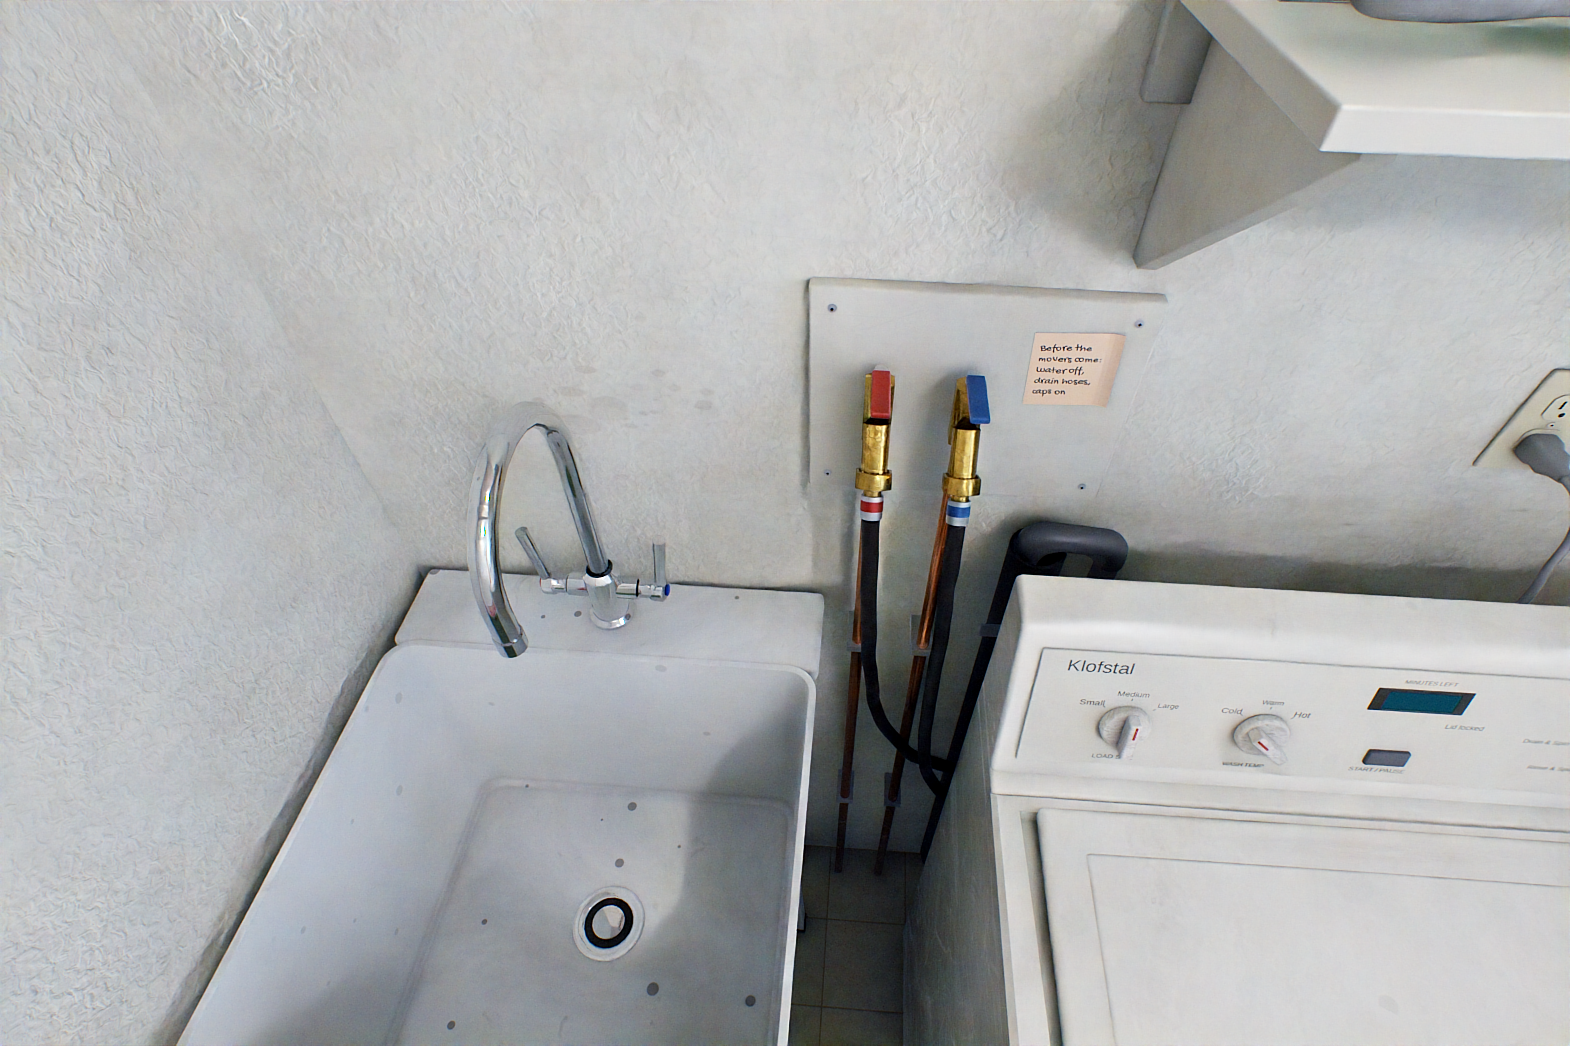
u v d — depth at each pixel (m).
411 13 0.535
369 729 0.853
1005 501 0.841
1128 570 0.909
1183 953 0.624
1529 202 0.574
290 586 0.773
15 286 0.504
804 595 0.950
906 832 1.519
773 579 0.968
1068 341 0.669
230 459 0.688
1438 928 0.637
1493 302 0.633
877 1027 1.381
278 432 0.744
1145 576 0.914
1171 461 0.783
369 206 0.642
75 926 0.570
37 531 0.527
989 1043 0.663
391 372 0.770
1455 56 0.347
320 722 0.829
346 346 0.750
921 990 1.137
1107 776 0.733
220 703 0.692
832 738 1.258
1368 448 0.752
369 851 0.855
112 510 0.580
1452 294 0.631
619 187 0.617
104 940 0.593
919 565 0.929
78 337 0.547
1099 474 0.779
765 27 0.527
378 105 0.582
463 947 0.962
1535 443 0.710
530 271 0.677
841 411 0.745
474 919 0.985
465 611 0.929
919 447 0.771
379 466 0.870
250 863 0.739
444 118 0.586
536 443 0.828
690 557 0.948
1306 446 0.756
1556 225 0.584
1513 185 0.566
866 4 0.513
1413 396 0.705
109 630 0.583
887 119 0.565
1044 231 0.618
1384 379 0.694
